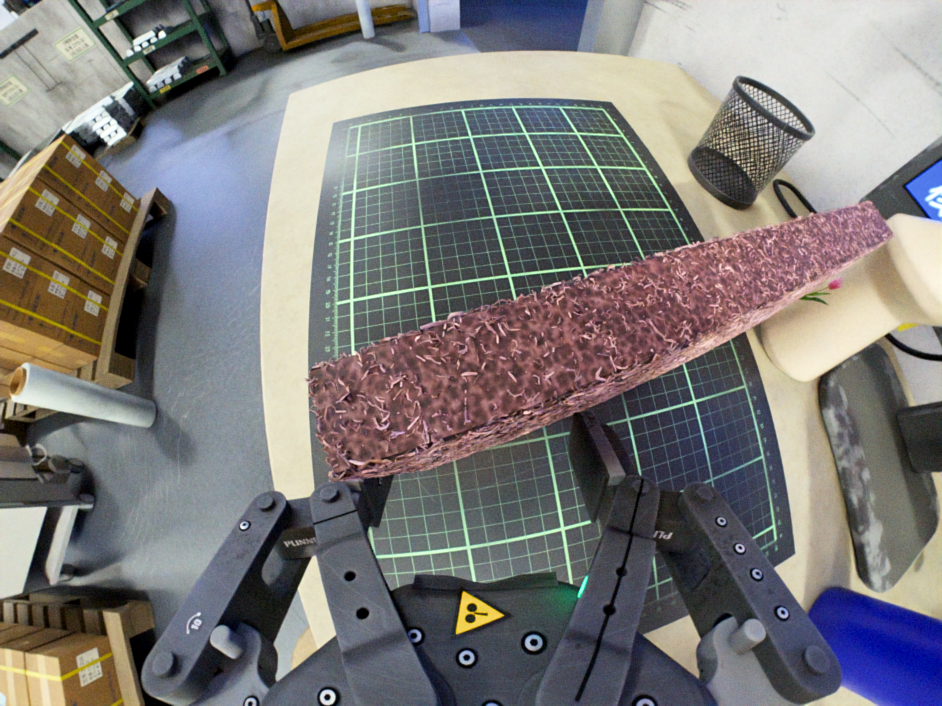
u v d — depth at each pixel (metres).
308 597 0.141
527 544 0.149
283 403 0.177
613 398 0.173
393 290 0.195
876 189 0.114
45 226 0.597
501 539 0.150
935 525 0.115
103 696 0.396
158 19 1.359
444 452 0.071
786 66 0.202
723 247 0.067
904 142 0.129
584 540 0.149
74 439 0.854
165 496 0.812
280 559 0.077
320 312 0.191
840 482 0.150
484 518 0.154
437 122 0.253
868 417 0.151
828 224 0.073
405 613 0.052
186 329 1.017
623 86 0.295
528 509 0.155
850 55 0.138
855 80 0.145
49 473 0.640
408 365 0.057
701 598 0.056
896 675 0.056
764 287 0.063
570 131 0.249
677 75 0.325
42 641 0.397
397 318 0.189
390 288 0.196
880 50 0.114
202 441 0.882
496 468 0.162
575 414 0.116
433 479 0.161
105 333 0.869
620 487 0.079
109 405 0.687
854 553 0.130
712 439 0.164
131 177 1.433
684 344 0.064
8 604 0.471
